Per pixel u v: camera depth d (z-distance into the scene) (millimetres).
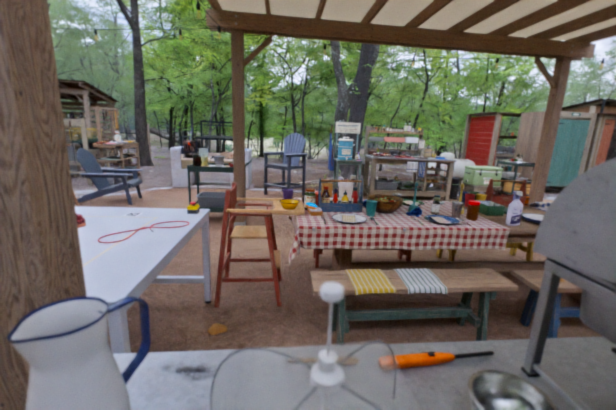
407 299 2828
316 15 4174
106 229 1918
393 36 4169
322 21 4032
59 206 759
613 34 4150
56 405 432
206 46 11053
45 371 427
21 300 720
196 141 7085
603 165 531
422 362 714
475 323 2212
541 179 4934
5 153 648
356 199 2667
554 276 650
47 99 715
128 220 2111
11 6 616
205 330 2271
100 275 1350
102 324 463
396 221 2462
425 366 721
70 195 798
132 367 568
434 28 4521
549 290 657
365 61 8935
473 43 4306
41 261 707
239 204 2770
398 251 3759
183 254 3568
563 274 621
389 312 2213
